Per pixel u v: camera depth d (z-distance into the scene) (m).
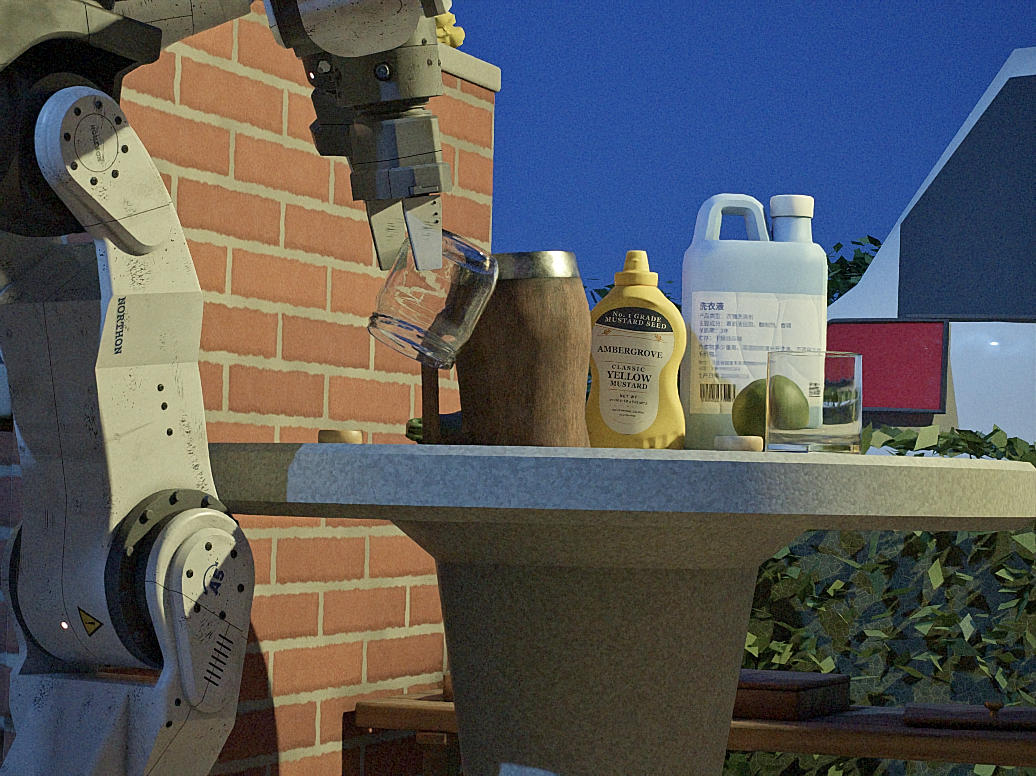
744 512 2.025
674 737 2.298
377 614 3.176
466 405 2.315
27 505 2.057
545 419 2.287
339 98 2.135
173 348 2.043
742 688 2.974
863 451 3.859
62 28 1.947
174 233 2.017
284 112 2.931
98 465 2.000
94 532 2.005
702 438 2.482
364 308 3.135
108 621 1.999
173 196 2.695
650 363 2.420
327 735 3.046
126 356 2.007
